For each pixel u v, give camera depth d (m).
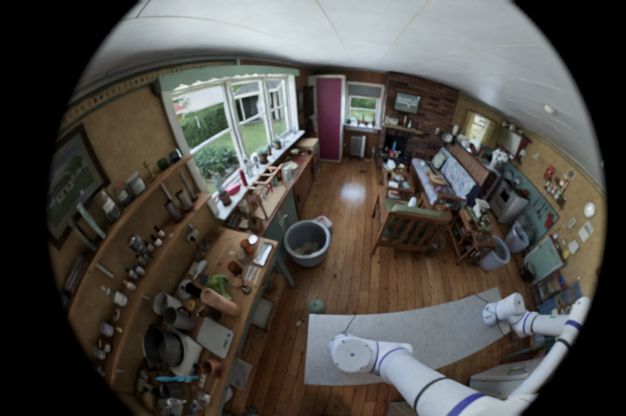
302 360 1.087
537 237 1.313
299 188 2.037
